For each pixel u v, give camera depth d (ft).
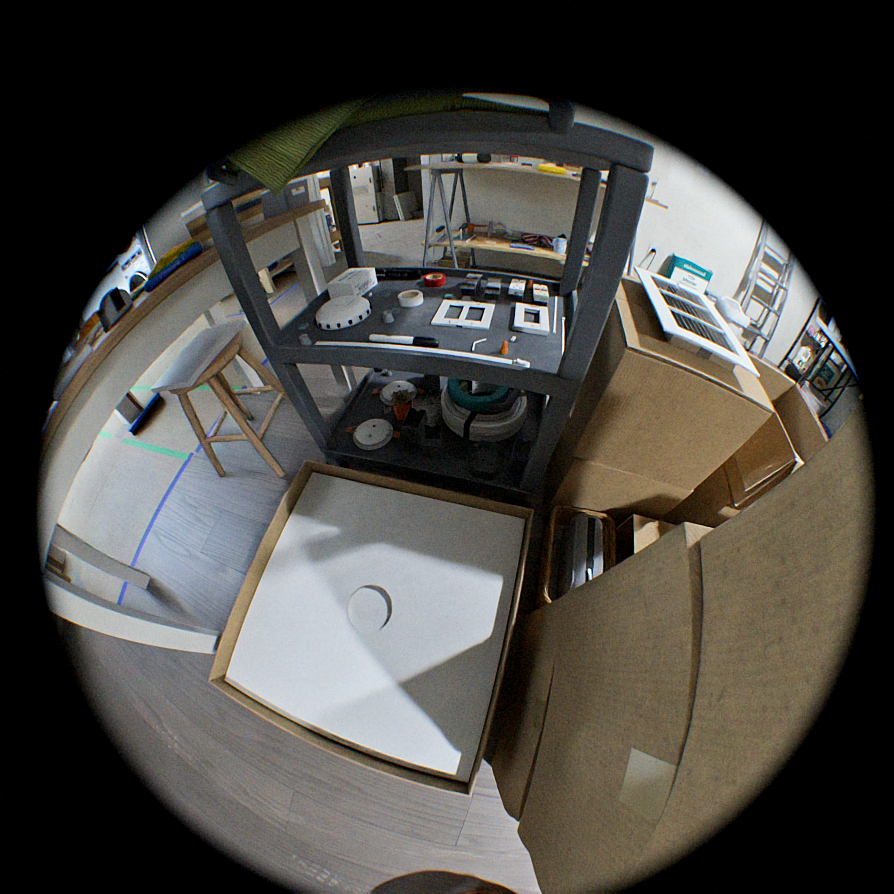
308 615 1.960
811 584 0.246
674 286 1.497
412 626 1.938
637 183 0.497
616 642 0.832
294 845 1.327
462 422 2.569
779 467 1.292
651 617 0.682
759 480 1.467
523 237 4.582
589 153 0.460
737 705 0.312
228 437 2.668
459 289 2.007
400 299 1.829
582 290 0.998
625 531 2.383
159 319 0.996
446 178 4.254
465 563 2.150
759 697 0.271
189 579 2.544
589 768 0.685
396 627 1.935
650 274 1.518
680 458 1.626
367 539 2.244
